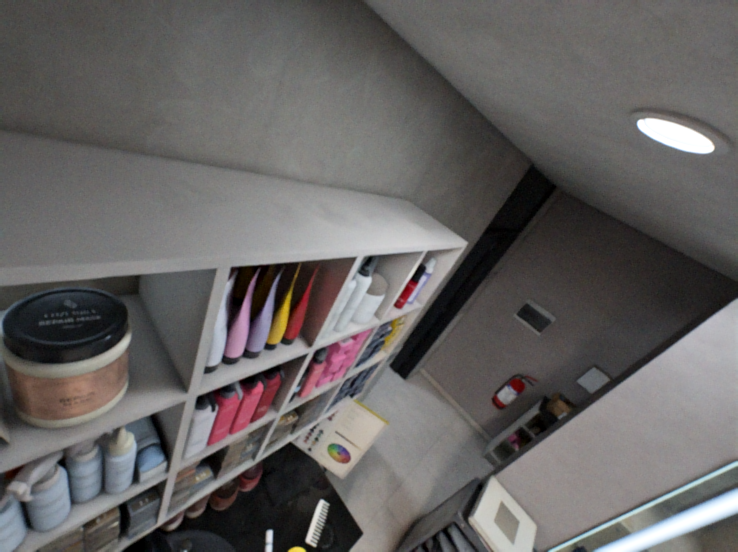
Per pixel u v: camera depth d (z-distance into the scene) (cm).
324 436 145.0
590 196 176.2
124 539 64.3
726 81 23.2
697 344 122.8
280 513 129.0
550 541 168.9
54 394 31.6
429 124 83.5
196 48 40.3
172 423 50.9
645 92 31.1
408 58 64.4
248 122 50.9
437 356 371.1
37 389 30.8
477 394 344.1
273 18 43.9
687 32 20.6
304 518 131.4
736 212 54.7
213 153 50.3
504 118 85.0
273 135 55.3
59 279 23.3
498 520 162.2
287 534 124.4
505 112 76.6
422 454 291.0
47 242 23.9
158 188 37.7
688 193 59.3
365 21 53.2
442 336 339.0
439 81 75.2
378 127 71.4
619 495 145.9
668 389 130.0
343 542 130.6
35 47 31.6
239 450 76.0
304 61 50.6
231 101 47.1
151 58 38.0
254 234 39.0
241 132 51.2
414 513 243.0
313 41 49.5
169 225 32.6
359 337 80.8
